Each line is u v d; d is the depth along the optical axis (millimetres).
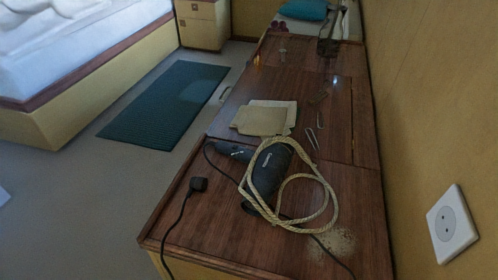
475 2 423
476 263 313
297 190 645
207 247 536
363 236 560
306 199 626
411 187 519
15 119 1578
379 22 1114
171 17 2703
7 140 1777
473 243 324
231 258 521
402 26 783
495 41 356
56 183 1589
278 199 612
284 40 1331
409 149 563
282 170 610
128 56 2197
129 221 1413
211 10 2600
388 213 609
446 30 502
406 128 602
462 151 381
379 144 780
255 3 2895
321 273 503
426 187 462
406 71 674
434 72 518
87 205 1480
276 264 514
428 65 551
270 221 545
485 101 353
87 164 1704
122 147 1825
